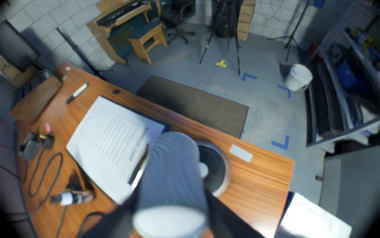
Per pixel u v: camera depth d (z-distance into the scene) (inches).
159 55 75.97
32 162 9.21
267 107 47.82
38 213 5.71
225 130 44.80
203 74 61.66
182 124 10.46
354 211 11.33
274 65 61.02
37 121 13.35
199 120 48.19
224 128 45.26
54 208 6.43
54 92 15.92
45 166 8.95
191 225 2.55
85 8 43.70
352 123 20.07
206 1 76.38
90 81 15.91
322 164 31.35
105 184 7.96
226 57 67.55
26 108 11.29
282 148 38.12
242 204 6.68
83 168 8.73
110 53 66.28
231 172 7.99
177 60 70.45
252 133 42.98
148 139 9.85
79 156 9.40
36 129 12.38
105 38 53.01
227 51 70.74
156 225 2.40
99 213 6.67
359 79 23.78
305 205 7.64
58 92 16.41
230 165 8.26
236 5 58.80
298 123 41.92
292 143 38.31
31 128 12.71
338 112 26.69
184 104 52.94
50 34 34.03
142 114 11.30
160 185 2.72
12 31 11.50
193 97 54.38
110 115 11.64
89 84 15.34
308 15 48.44
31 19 22.68
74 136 10.71
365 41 18.03
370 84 18.70
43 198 6.81
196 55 71.15
